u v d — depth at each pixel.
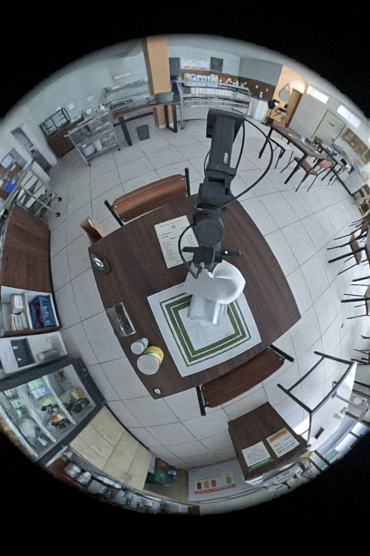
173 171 1.578
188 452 0.836
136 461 0.481
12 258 0.659
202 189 0.259
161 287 0.541
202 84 1.422
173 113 1.371
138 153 1.716
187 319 0.516
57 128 1.089
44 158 1.570
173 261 0.557
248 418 0.890
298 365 1.076
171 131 1.876
